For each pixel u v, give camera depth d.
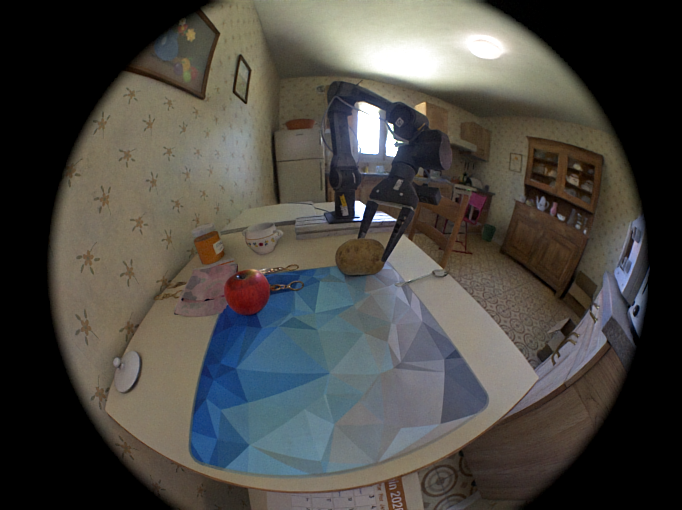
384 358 0.189
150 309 0.214
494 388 0.131
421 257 0.410
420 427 0.113
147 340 0.154
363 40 0.691
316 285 0.311
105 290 0.104
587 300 0.673
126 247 0.170
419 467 0.077
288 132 1.442
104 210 0.091
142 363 0.117
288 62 1.006
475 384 0.141
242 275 0.234
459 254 2.052
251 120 0.858
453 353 0.184
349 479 0.074
